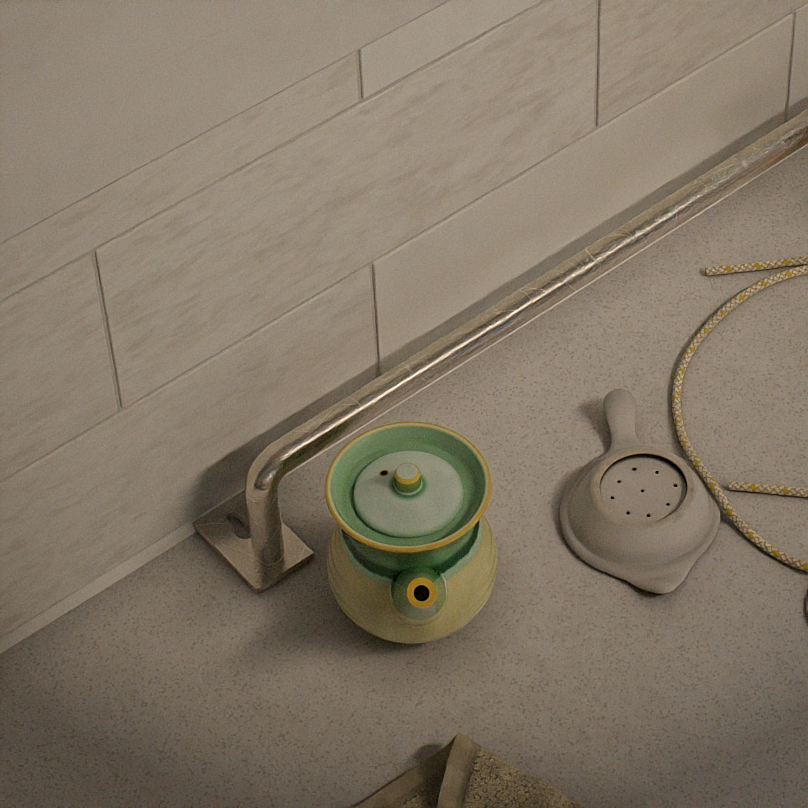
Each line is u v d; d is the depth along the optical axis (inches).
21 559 44.03
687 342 50.32
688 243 52.57
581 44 47.46
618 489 46.43
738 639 44.47
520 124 47.46
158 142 22.01
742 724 43.02
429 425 44.34
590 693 43.68
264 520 45.09
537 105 47.51
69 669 44.42
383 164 45.24
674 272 51.90
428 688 43.89
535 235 49.72
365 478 43.60
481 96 46.18
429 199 46.73
